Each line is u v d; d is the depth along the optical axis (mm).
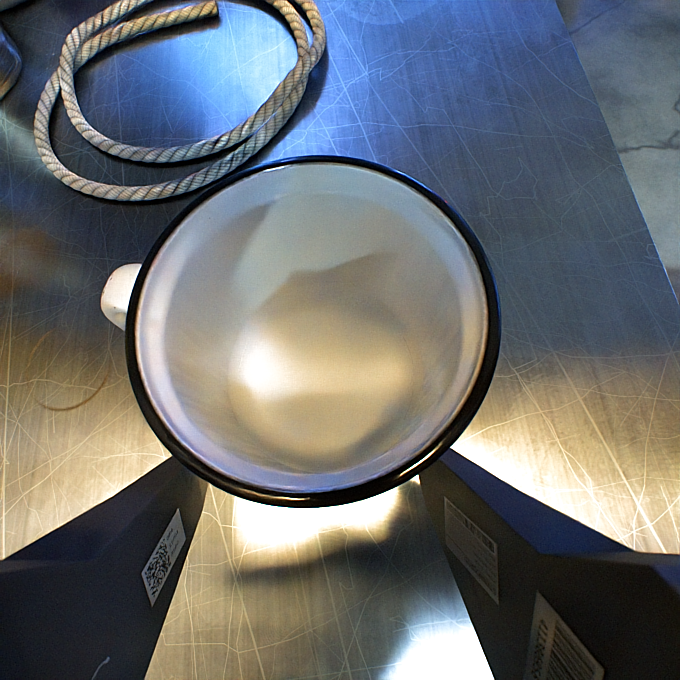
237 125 220
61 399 181
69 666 62
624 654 51
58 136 235
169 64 243
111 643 73
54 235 212
